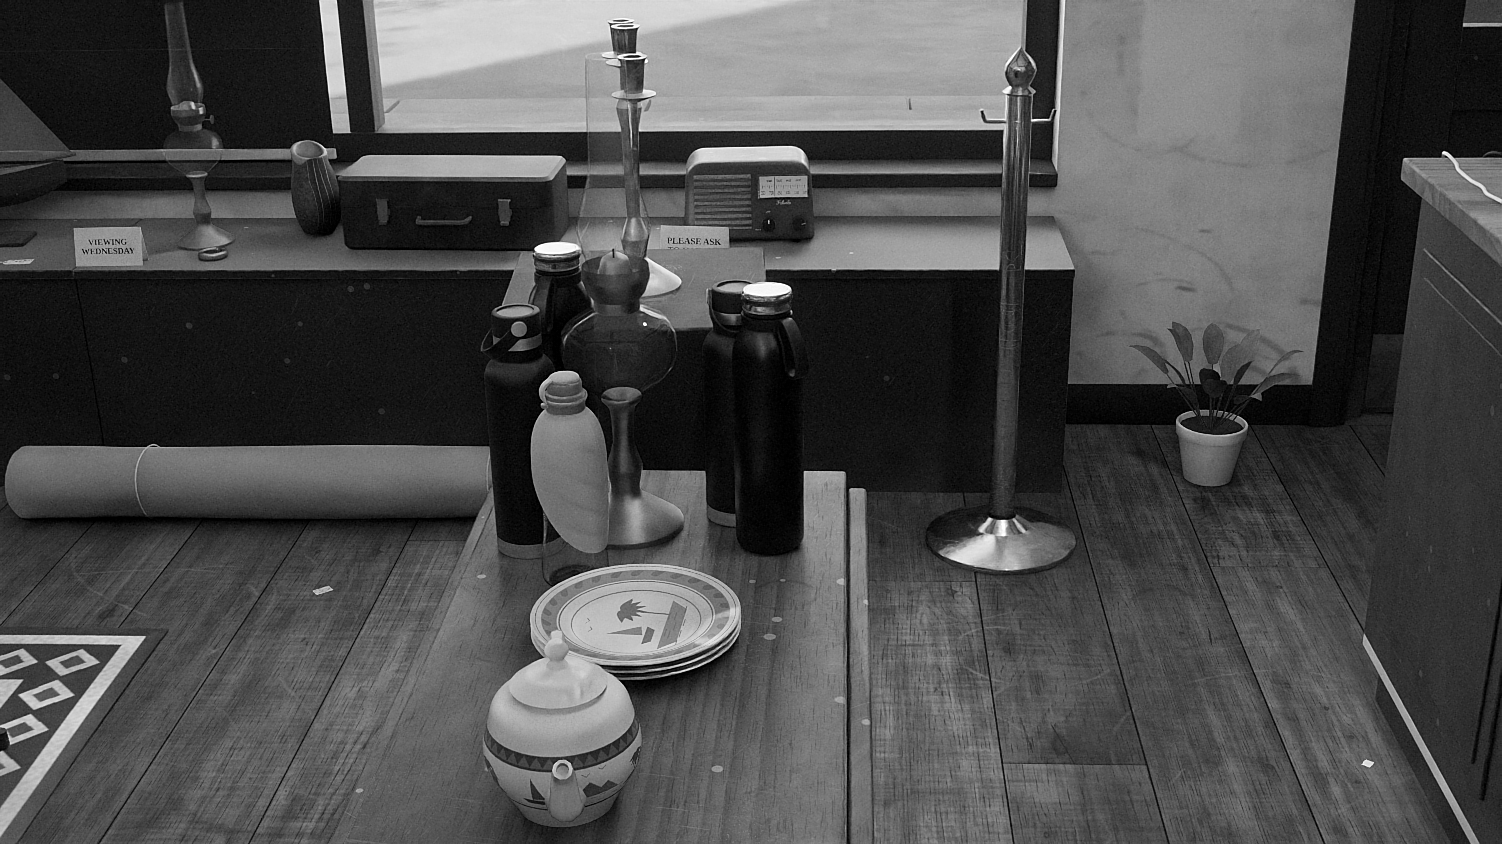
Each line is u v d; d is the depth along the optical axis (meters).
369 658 3.120
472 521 3.638
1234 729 2.857
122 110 3.972
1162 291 3.938
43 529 3.637
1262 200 3.846
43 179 3.767
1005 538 3.436
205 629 3.229
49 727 2.913
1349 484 3.732
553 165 3.723
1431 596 2.535
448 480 3.564
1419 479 2.591
